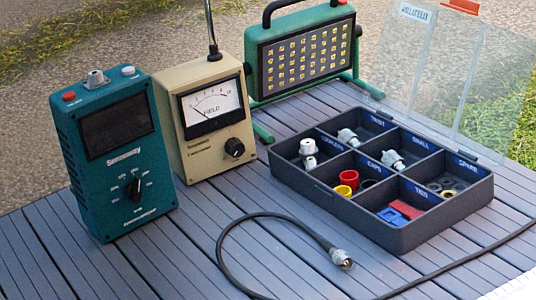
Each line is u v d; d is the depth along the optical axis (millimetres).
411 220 734
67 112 665
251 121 935
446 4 834
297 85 957
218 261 725
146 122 734
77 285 692
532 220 781
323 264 731
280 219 789
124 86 704
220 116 820
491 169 868
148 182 760
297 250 748
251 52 889
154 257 733
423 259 739
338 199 772
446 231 775
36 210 793
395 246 735
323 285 706
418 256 743
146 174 755
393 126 889
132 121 722
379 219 735
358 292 699
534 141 2328
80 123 677
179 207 805
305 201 816
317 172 815
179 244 751
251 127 859
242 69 823
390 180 796
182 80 789
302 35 913
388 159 846
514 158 2242
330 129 901
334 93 1019
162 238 759
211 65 818
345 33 959
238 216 793
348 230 776
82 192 719
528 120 2447
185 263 727
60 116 678
